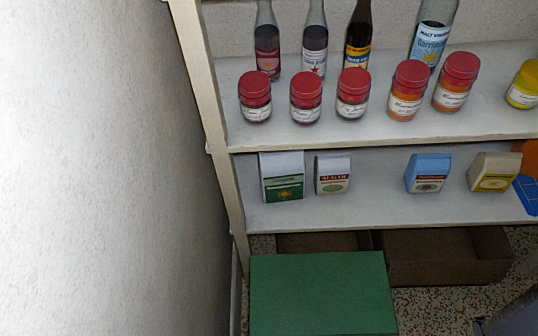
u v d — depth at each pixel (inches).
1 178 11.47
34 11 13.41
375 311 41.68
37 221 13.01
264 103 34.28
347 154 45.54
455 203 48.43
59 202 14.30
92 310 16.36
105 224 17.82
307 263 44.95
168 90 28.82
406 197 49.20
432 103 36.65
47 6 14.17
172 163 28.98
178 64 32.05
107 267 17.84
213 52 41.50
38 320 12.89
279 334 40.82
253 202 49.80
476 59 32.76
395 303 59.38
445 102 34.76
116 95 19.64
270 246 65.41
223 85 39.35
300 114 34.35
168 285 26.73
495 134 34.36
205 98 30.13
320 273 44.23
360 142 34.77
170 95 29.28
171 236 27.91
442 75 33.63
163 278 25.73
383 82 38.51
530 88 34.21
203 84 29.02
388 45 41.33
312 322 41.33
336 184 47.98
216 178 47.63
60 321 14.09
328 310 41.94
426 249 63.74
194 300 33.86
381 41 40.92
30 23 13.16
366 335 40.86
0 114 11.55
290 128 35.77
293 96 33.46
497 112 35.66
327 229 47.63
